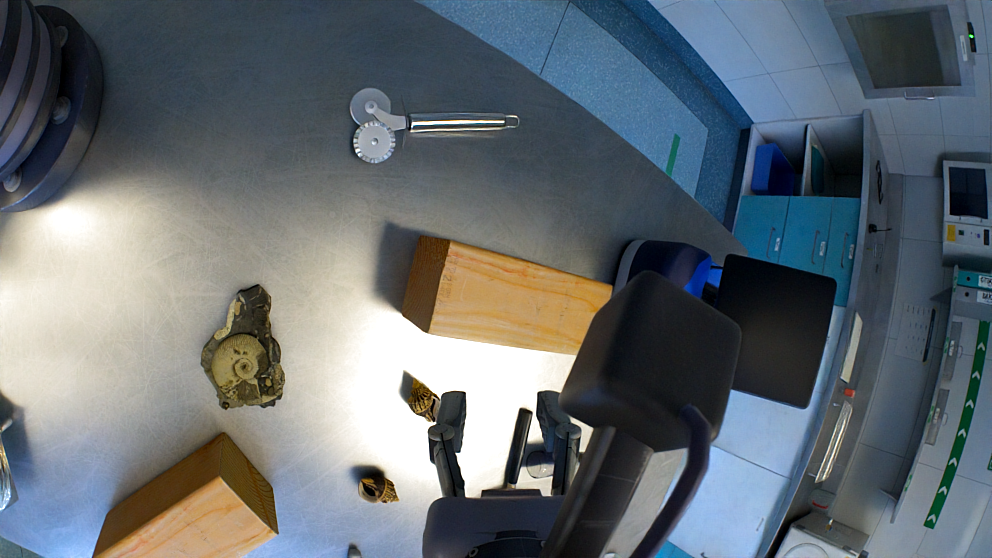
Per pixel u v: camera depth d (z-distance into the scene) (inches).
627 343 2.43
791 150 84.98
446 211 18.09
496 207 19.24
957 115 40.29
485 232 19.14
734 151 88.00
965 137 42.55
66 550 10.10
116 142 10.87
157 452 12.95
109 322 11.64
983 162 42.97
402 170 16.87
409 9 15.73
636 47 68.59
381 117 15.74
